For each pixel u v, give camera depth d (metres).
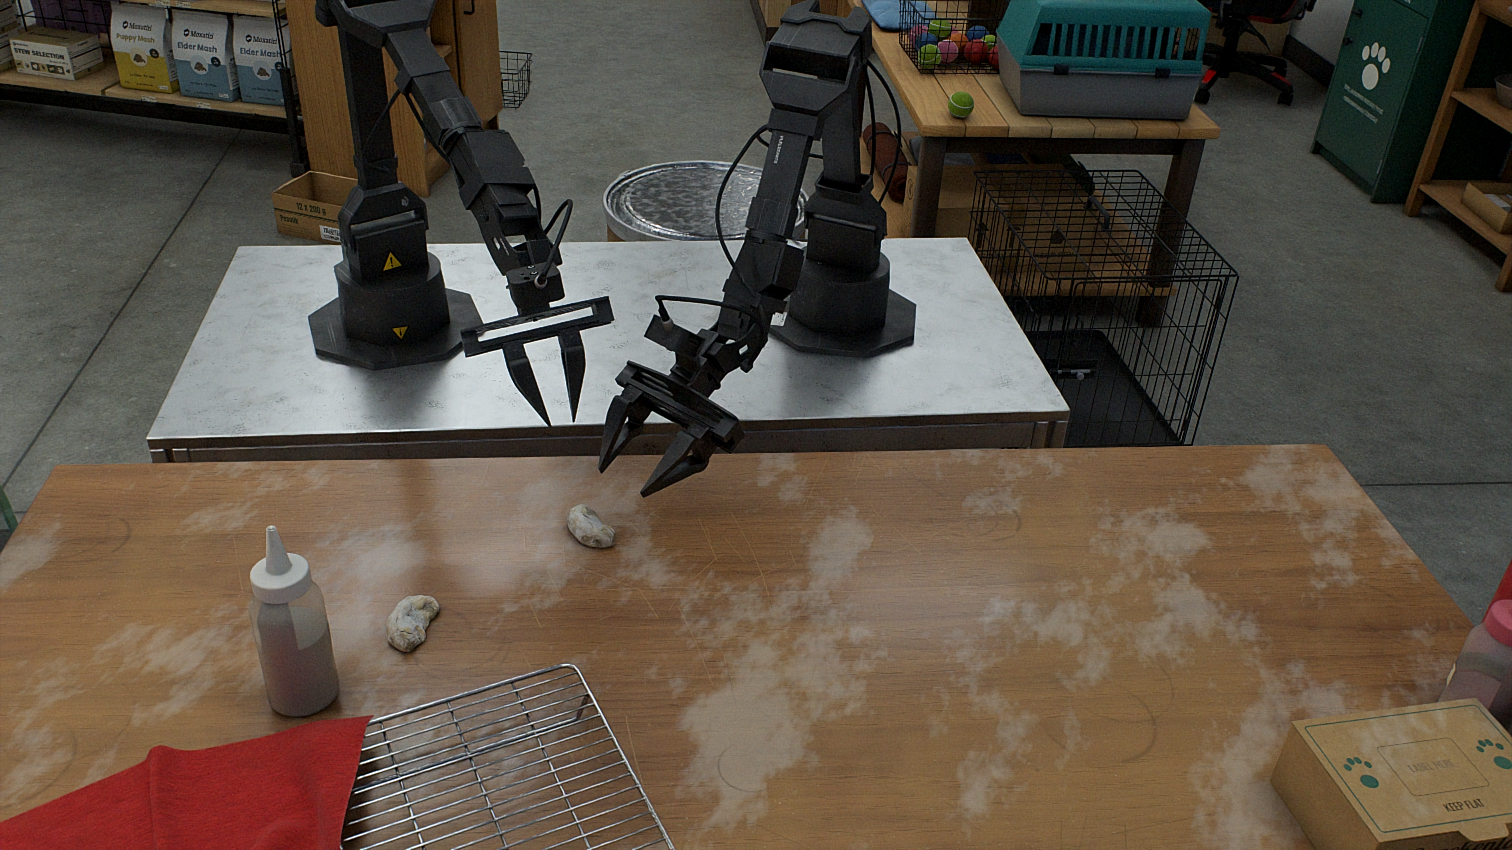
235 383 1.498
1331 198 4.514
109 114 4.642
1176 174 3.393
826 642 1.188
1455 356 3.588
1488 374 3.511
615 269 1.789
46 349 3.272
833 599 1.239
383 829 0.990
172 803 0.994
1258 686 1.166
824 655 1.174
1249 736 1.114
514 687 1.084
